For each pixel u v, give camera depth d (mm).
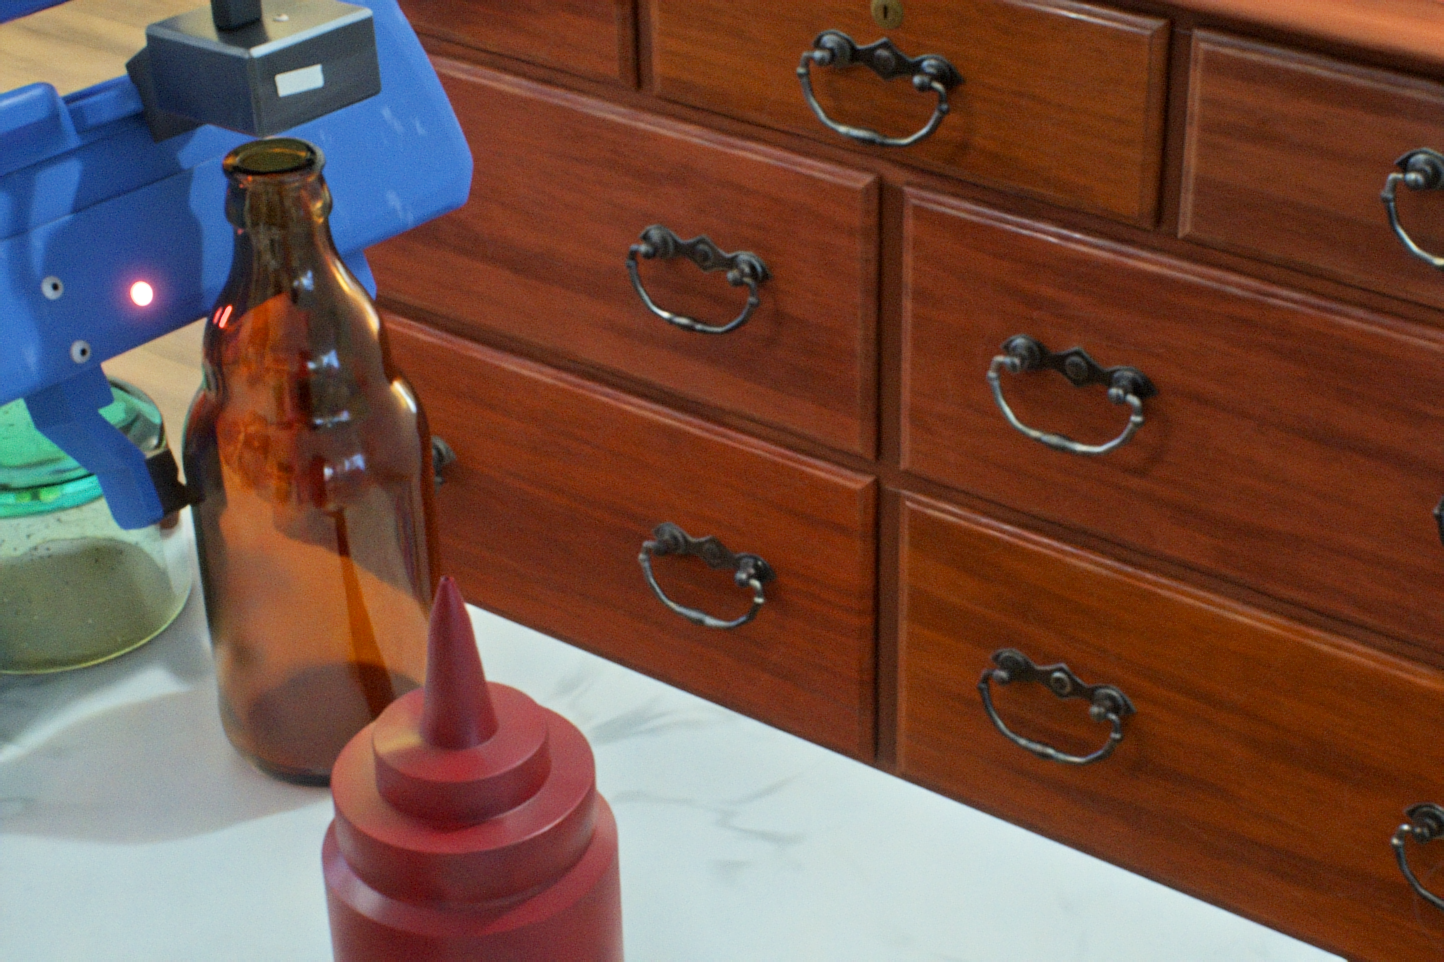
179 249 739
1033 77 1689
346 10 694
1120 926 717
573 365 2061
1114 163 1682
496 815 488
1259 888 1871
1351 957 1855
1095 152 1686
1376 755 1762
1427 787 1749
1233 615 1782
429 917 487
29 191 711
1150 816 1901
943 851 745
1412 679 1720
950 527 1894
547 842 487
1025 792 1963
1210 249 1680
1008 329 1787
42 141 708
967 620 1923
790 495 1972
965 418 1842
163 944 718
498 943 488
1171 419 1741
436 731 489
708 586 2065
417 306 2125
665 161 1901
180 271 738
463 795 484
